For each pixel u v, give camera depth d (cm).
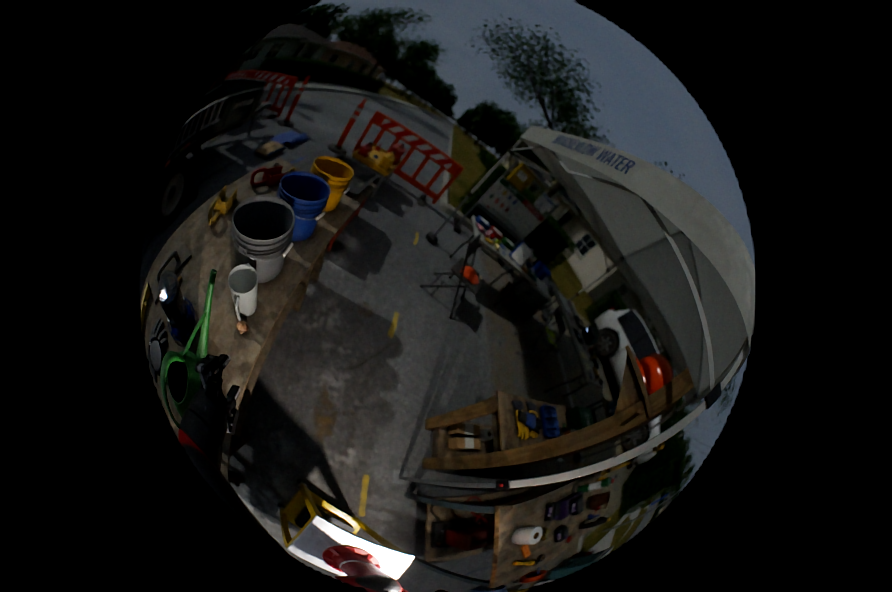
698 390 111.2
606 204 239.8
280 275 70.0
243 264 47.5
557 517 56.4
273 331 95.4
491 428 170.5
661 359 57.8
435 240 329.8
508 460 83.4
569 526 57.4
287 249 62.8
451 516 88.2
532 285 323.5
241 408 59.0
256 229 63.6
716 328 62.3
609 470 155.5
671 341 195.4
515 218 410.6
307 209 73.7
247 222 56.7
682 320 165.2
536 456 73.9
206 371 14.8
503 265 462.2
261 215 61.1
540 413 124.8
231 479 22.4
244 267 48.4
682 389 36.2
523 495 125.1
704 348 105.1
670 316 199.3
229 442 25.0
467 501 101.3
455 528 78.3
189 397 15.2
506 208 397.6
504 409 108.3
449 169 364.0
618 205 215.5
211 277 30.7
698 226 35.6
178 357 15.3
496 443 99.1
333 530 27.9
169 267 26.6
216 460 6.7
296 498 51.2
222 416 13.9
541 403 132.7
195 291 37.8
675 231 150.1
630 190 72.3
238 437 47.9
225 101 52.4
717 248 26.3
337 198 105.2
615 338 471.4
